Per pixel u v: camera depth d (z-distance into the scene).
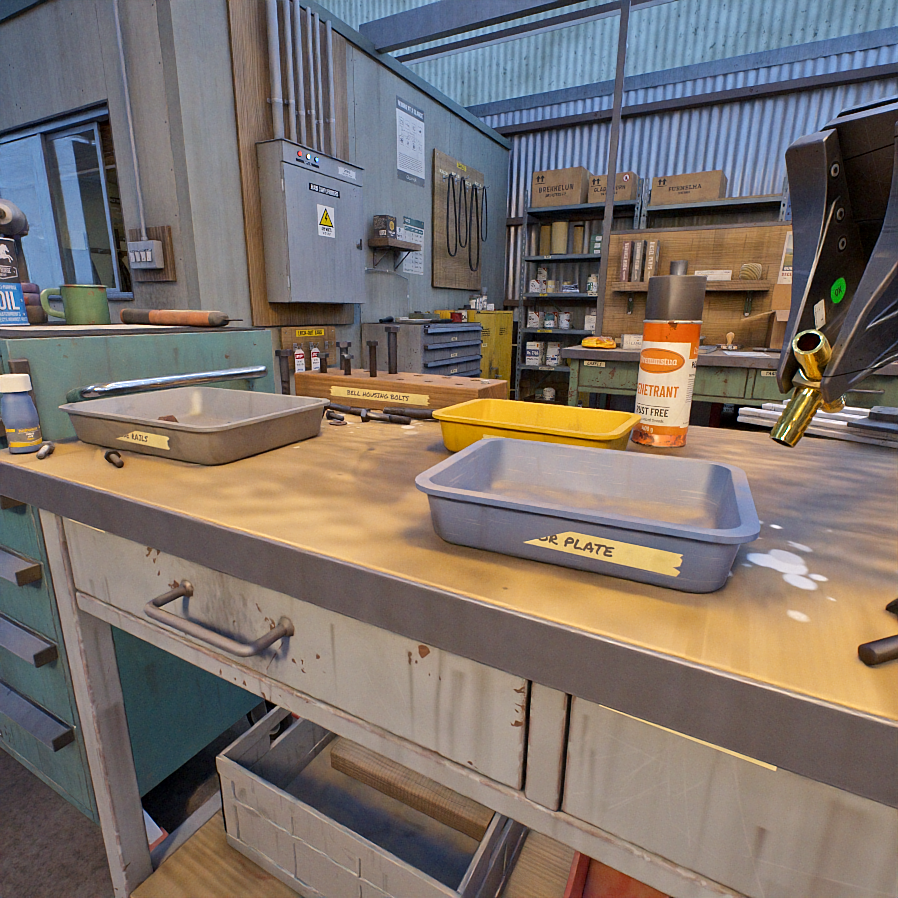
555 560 0.340
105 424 0.601
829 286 0.275
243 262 2.648
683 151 4.554
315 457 0.591
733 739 0.249
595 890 0.759
